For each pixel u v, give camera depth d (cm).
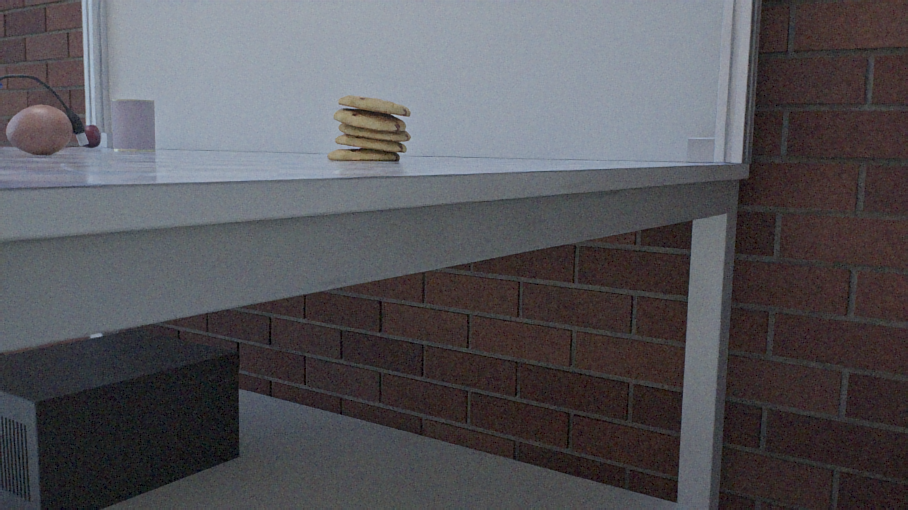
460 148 151.3
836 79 120.3
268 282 48.2
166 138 198.3
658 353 139.8
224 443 140.8
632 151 132.8
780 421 129.4
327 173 57.7
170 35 193.7
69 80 228.1
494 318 158.0
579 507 126.1
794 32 123.3
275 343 192.4
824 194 122.6
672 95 128.3
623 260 141.4
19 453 116.5
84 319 39.0
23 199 35.1
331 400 184.0
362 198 52.7
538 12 139.7
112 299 40.1
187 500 126.4
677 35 127.0
